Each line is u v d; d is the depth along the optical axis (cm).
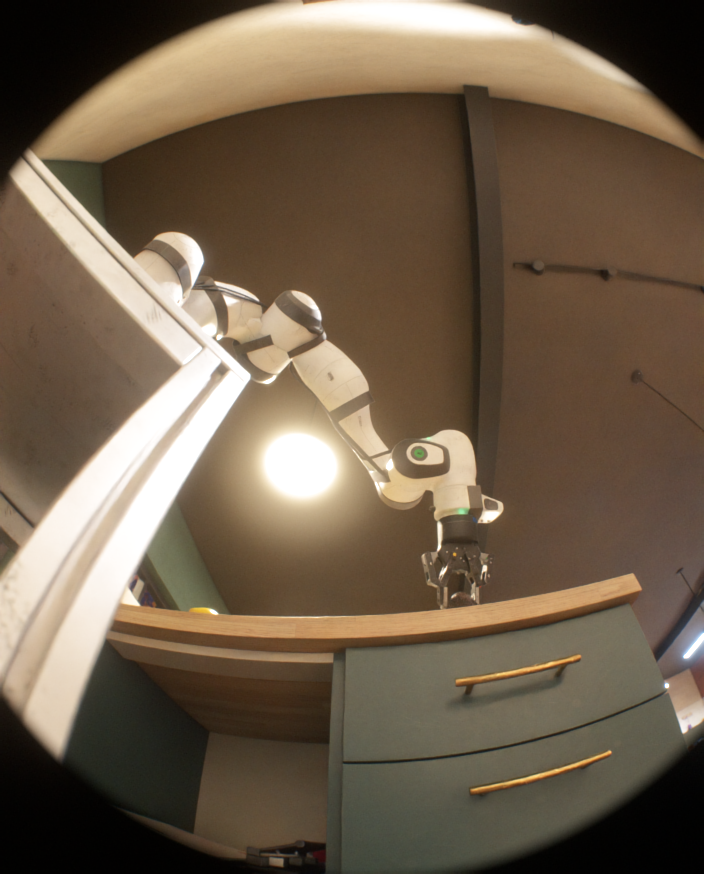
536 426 275.7
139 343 22.0
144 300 22.9
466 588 330.5
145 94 102.6
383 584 354.0
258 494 302.8
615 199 191.7
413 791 32.1
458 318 238.7
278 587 357.0
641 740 30.0
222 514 313.2
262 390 261.3
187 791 58.2
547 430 277.4
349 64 121.7
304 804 62.9
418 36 92.7
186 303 64.4
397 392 263.1
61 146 114.0
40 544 9.5
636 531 334.6
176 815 49.0
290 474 155.1
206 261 217.6
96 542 12.2
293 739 78.2
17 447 30.1
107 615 10.2
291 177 194.4
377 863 23.1
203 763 70.8
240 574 349.2
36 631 8.0
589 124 165.7
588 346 245.1
